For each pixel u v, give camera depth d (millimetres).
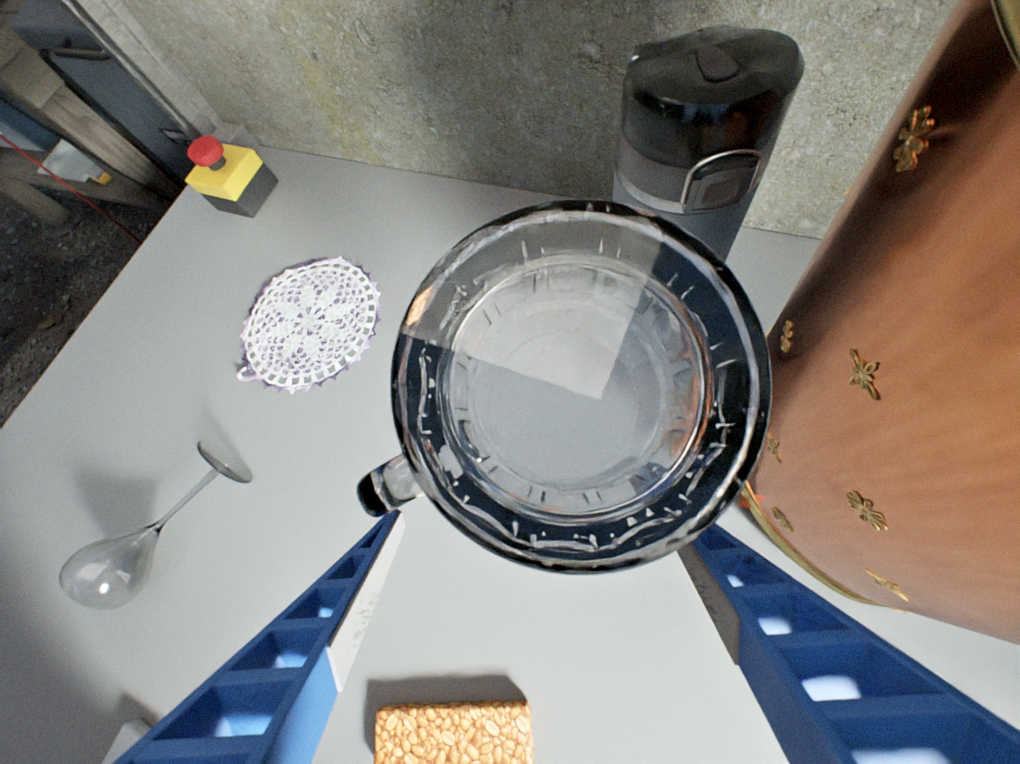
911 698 74
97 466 486
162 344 536
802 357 207
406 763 321
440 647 358
